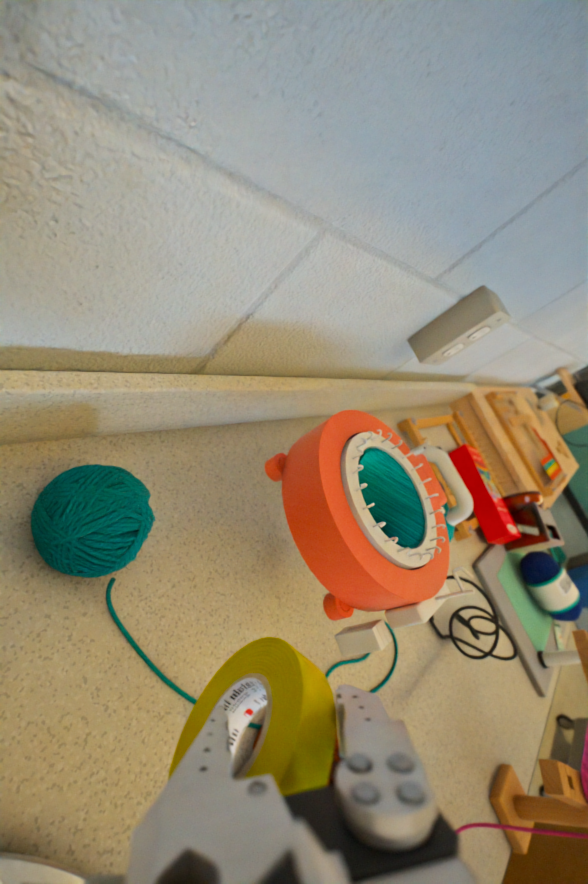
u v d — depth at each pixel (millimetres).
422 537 358
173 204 220
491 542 776
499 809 474
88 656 283
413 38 190
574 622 3001
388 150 246
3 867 198
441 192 304
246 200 238
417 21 183
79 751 257
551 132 291
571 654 674
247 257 283
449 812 433
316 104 201
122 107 168
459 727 506
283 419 554
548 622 804
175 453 411
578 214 430
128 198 206
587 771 355
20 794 231
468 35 199
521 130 277
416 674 498
